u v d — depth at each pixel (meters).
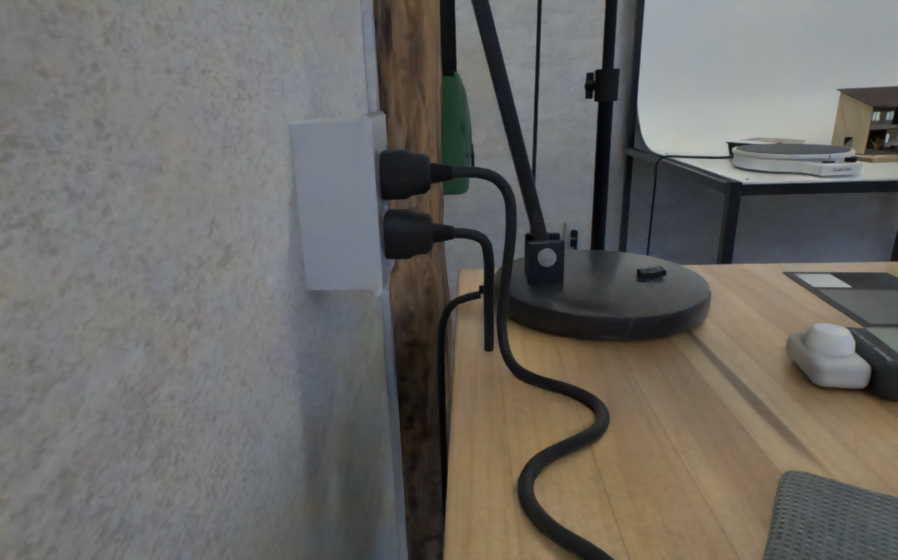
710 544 0.225
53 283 0.139
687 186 2.164
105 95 0.160
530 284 0.461
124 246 0.167
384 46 0.578
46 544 0.136
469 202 2.226
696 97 1.992
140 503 0.174
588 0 1.982
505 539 0.231
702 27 1.936
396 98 0.592
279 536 0.296
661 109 1.994
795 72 1.965
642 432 0.298
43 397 0.135
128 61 0.171
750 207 2.177
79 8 0.150
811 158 1.289
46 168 0.137
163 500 0.186
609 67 0.897
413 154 0.347
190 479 0.204
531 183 0.444
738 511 0.241
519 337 0.416
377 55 0.582
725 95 1.986
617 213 2.210
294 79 0.334
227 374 0.236
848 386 0.326
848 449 0.279
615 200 2.195
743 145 1.503
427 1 0.574
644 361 0.374
